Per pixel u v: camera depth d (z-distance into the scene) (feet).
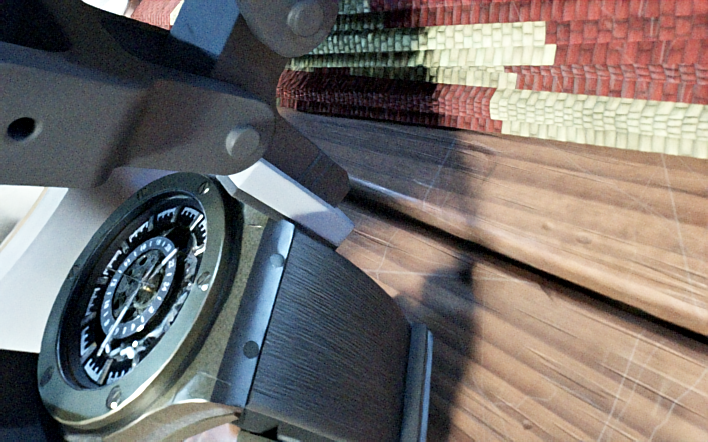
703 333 0.300
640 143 0.355
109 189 0.540
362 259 0.433
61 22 0.207
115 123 0.177
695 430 0.270
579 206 0.363
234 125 0.232
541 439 0.299
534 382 0.316
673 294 0.309
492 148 0.429
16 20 0.231
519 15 0.326
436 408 0.337
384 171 0.479
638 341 0.302
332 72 0.540
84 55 0.184
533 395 0.313
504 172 0.409
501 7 0.336
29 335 0.488
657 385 0.287
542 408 0.307
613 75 0.332
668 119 0.331
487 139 0.437
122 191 0.552
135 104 0.180
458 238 0.420
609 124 0.354
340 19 0.443
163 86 0.201
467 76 0.422
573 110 0.369
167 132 0.212
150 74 0.198
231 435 0.407
